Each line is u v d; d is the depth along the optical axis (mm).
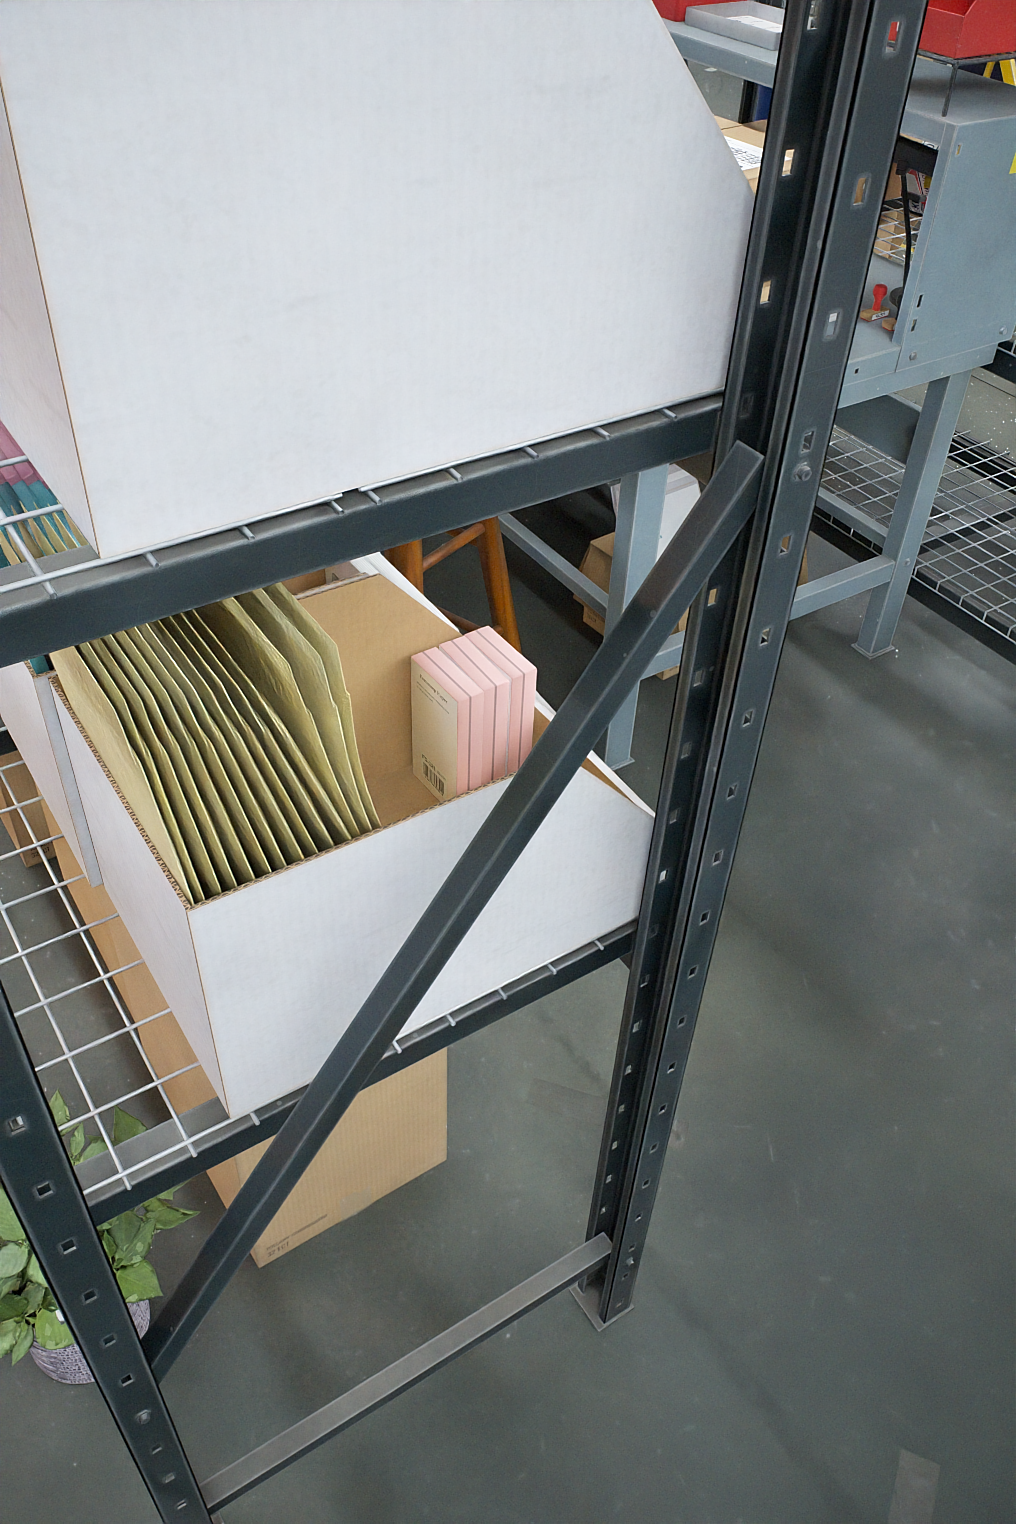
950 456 3190
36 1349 1465
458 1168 1762
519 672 1185
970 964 2081
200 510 647
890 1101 1873
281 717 896
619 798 1033
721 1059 1919
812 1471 1476
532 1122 1823
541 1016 1968
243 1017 920
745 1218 1721
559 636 2747
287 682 802
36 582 617
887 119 652
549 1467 1469
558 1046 1926
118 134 518
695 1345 1585
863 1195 1753
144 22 498
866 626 2710
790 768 2442
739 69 2182
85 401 578
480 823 944
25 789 2065
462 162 614
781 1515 1438
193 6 505
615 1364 1564
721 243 740
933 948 2105
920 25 627
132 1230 1426
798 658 2719
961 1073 1915
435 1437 1490
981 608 2553
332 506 689
